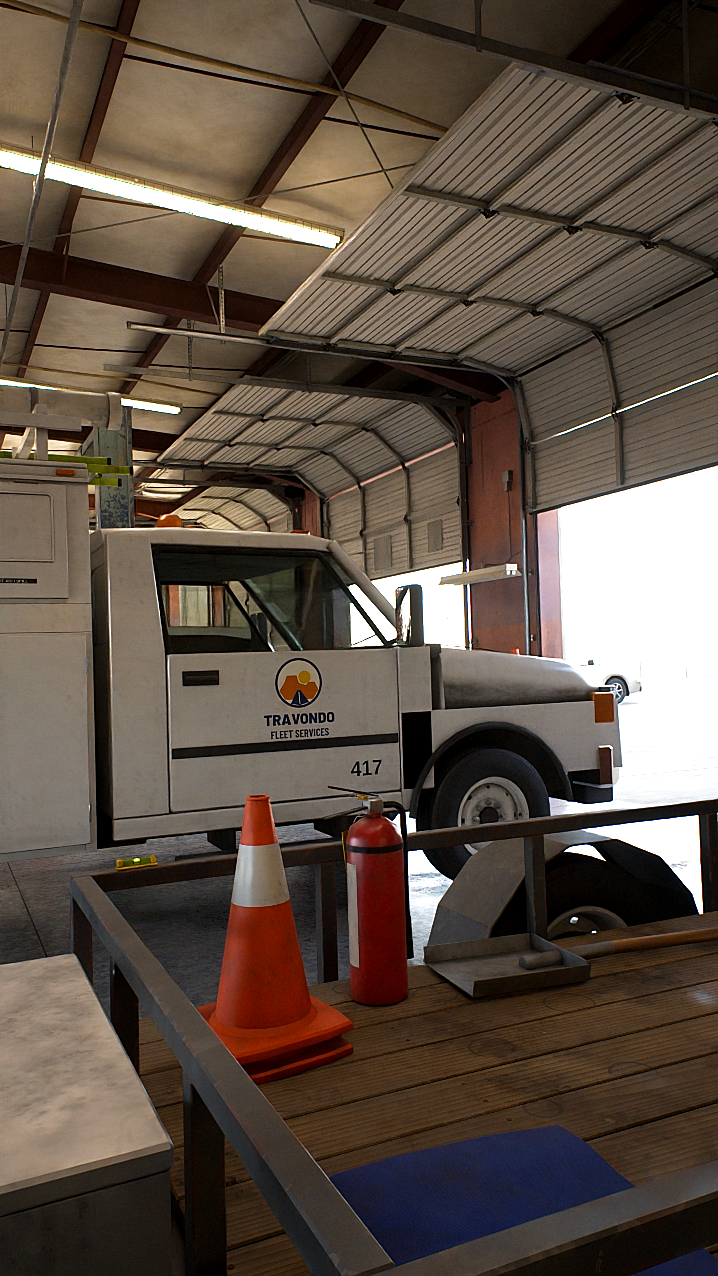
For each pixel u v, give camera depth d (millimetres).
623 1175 1369
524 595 8631
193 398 11703
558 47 5230
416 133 5991
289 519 14482
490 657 5241
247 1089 976
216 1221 1093
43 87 5671
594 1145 1452
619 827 6918
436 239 6053
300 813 4674
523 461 8701
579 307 7190
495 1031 1888
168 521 5363
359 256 6255
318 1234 732
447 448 9958
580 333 7635
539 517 8656
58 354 10230
